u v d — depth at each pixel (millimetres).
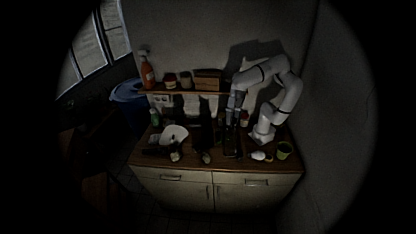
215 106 1087
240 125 1082
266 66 596
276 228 1124
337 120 558
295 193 881
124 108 1463
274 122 748
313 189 692
